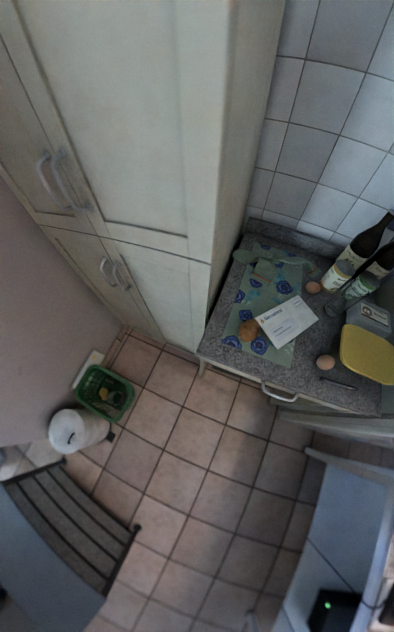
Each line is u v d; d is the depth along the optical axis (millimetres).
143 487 940
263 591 576
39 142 235
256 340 489
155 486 944
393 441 335
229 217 383
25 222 494
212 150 185
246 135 260
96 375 1180
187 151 196
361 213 459
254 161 454
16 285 544
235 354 474
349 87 231
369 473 503
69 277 777
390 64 158
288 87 287
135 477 971
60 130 208
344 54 184
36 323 677
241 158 288
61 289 755
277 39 196
